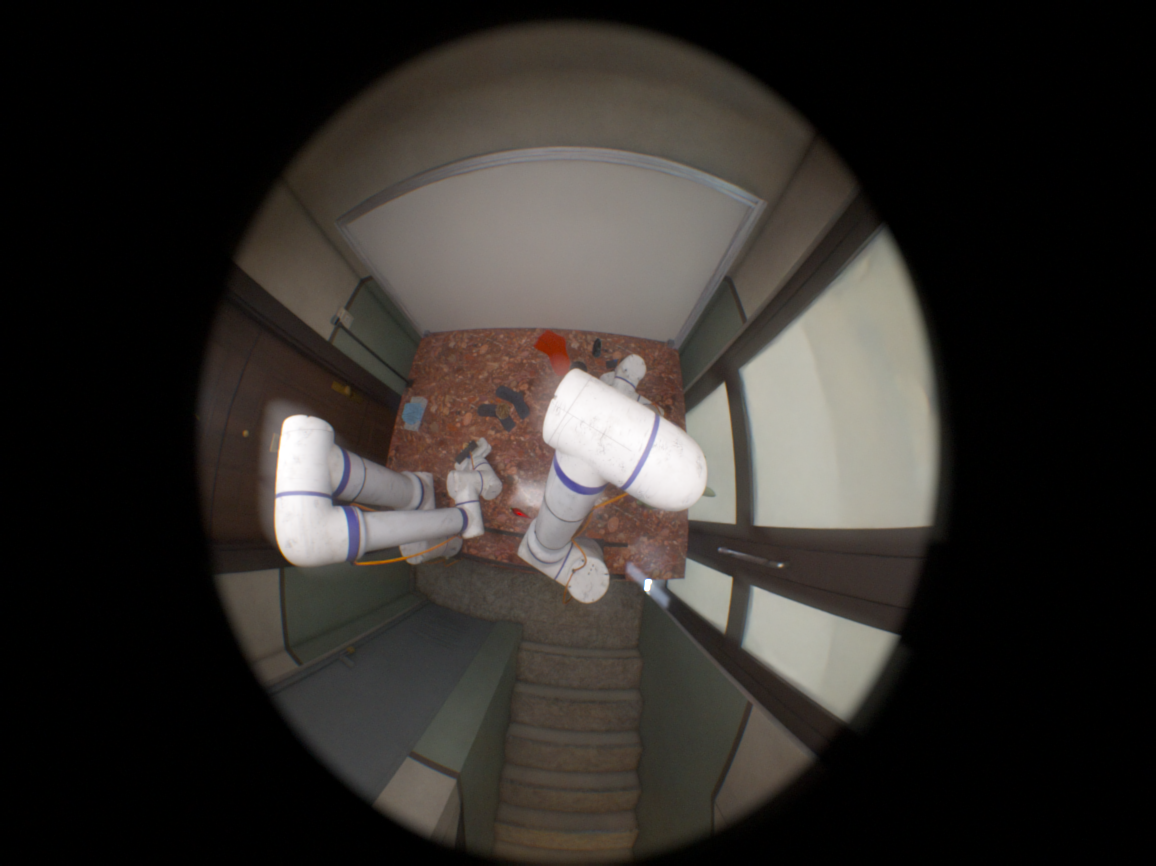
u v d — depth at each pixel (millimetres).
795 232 341
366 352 1018
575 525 466
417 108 224
